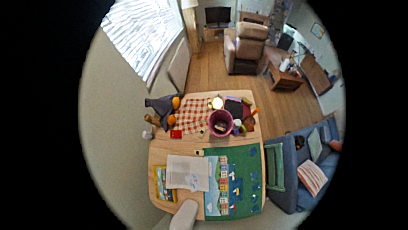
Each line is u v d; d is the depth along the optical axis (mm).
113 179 171
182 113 582
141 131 533
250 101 533
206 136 507
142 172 439
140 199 303
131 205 201
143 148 524
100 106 182
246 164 411
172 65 1004
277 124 1179
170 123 489
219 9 1570
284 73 1116
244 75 1666
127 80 387
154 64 728
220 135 412
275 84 1277
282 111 1259
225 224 434
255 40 950
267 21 1508
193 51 2149
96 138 138
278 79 1164
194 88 1619
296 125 1102
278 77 1154
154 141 509
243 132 481
